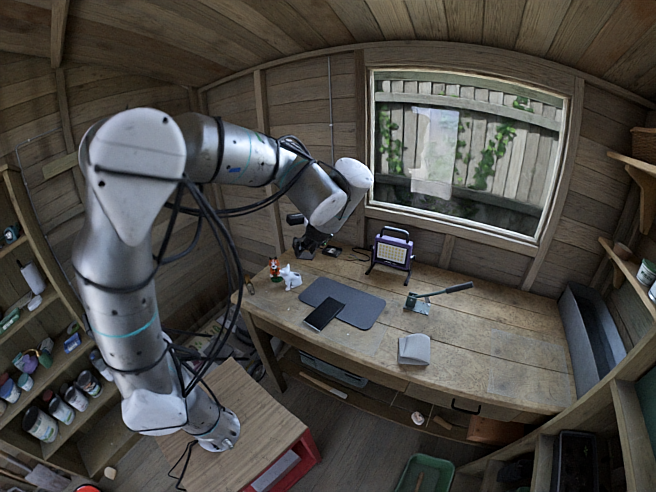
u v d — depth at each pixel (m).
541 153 1.049
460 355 0.626
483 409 0.546
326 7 0.493
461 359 0.614
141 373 0.226
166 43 0.606
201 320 1.780
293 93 0.967
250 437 0.535
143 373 0.229
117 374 0.208
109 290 0.168
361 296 0.884
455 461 0.867
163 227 1.326
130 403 0.224
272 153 0.390
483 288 0.872
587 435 0.265
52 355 0.545
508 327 0.682
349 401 1.081
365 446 1.041
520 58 0.428
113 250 0.164
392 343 0.698
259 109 1.049
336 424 1.172
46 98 0.406
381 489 0.809
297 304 0.867
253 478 0.431
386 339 0.714
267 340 1.082
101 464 0.607
